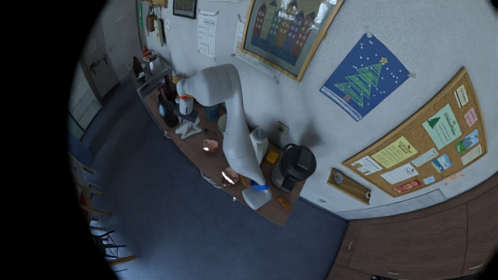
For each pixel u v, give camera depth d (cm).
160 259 40.8
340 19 30.5
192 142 70.1
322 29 34.0
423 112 34.8
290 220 143.0
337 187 76.3
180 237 76.2
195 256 71.7
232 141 31.7
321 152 79.5
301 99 59.5
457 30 10.6
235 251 97.5
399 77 34.0
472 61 11.9
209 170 67.0
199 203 111.1
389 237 84.6
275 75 55.9
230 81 25.6
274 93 63.7
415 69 29.1
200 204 111.1
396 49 28.8
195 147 69.6
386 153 56.3
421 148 44.3
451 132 30.9
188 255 67.8
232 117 31.6
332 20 31.1
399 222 87.4
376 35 29.1
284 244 122.6
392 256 64.2
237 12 38.5
